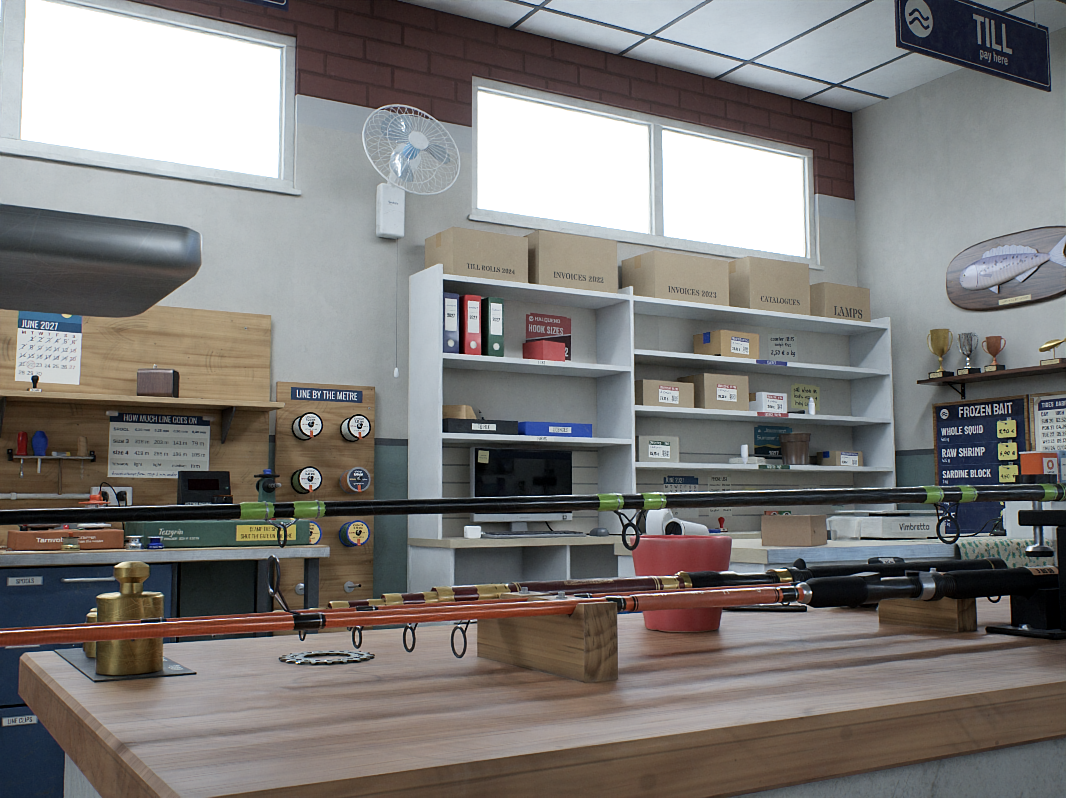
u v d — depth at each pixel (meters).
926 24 3.711
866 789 0.726
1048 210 5.117
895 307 5.863
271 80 4.545
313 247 4.506
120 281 0.407
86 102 4.167
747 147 5.832
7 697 3.214
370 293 4.617
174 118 4.330
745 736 0.653
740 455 5.545
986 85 5.436
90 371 4.012
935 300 5.643
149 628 0.679
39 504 3.891
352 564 4.459
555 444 4.896
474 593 0.925
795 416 5.390
